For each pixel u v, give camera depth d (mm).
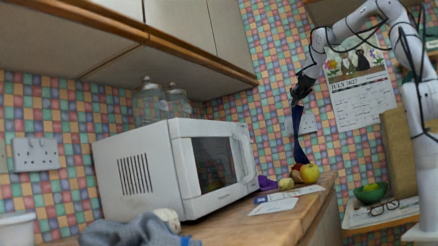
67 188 741
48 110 737
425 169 499
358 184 1234
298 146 1236
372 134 1214
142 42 733
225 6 1308
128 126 1037
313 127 1309
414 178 906
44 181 676
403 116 942
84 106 868
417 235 497
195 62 960
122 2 653
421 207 513
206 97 1485
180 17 903
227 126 927
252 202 873
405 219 737
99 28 591
